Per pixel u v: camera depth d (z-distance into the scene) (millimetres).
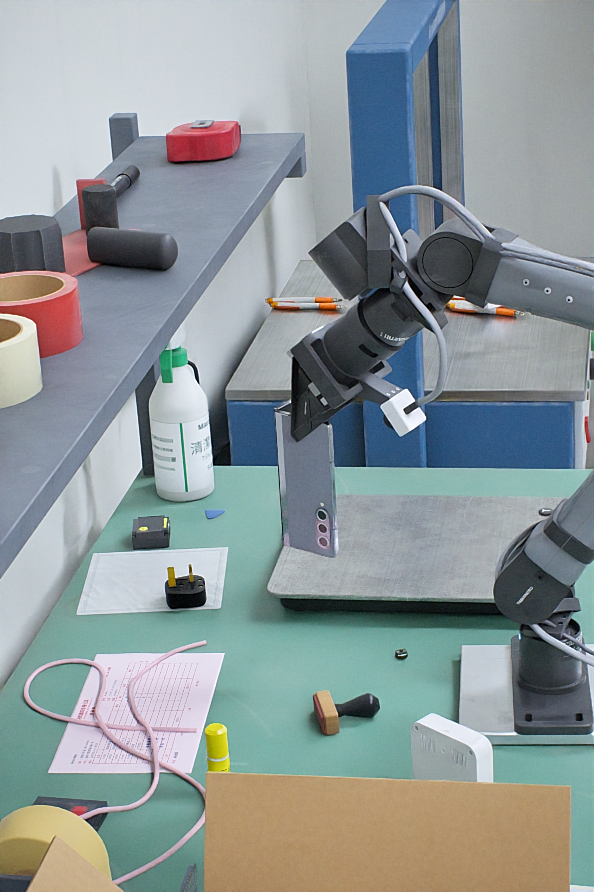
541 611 1810
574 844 1637
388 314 1749
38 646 2047
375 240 1727
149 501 2405
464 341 3077
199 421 2364
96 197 1854
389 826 1166
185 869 1637
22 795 1766
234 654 2003
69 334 1564
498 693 1863
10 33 2159
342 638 2023
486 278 1697
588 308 1680
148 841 1681
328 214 4221
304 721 1863
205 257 1806
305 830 1175
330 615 2075
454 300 3280
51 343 1552
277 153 2205
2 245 1738
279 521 2322
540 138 4076
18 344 1439
